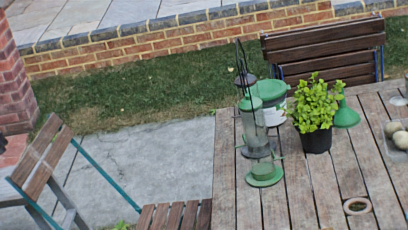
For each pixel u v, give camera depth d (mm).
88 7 6491
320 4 4502
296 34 2136
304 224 1641
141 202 3198
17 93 4075
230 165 1973
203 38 4662
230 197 1820
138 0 6320
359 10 4510
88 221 3143
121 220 3071
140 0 6304
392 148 1865
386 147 1877
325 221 1634
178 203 2303
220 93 4088
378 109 2086
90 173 3565
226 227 1700
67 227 2717
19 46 4818
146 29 4646
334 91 1895
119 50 4733
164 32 4652
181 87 4270
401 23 4386
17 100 4099
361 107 2150
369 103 2135
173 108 4052
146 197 3230
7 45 4011
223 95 4074
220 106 3942
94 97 4426
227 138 2127
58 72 4838
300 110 1822
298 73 2299
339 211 1657
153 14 5790
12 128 4200
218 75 4277
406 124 1966
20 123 4180
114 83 4518
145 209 2313
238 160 1990
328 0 4486
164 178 3356
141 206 3166
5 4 7257
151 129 3888
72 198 3367
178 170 3399
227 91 4079
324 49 2179
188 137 3701
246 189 1840
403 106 2068
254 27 4605
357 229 1578
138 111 4122
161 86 4306
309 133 1876
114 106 4246
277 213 1708
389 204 1637
